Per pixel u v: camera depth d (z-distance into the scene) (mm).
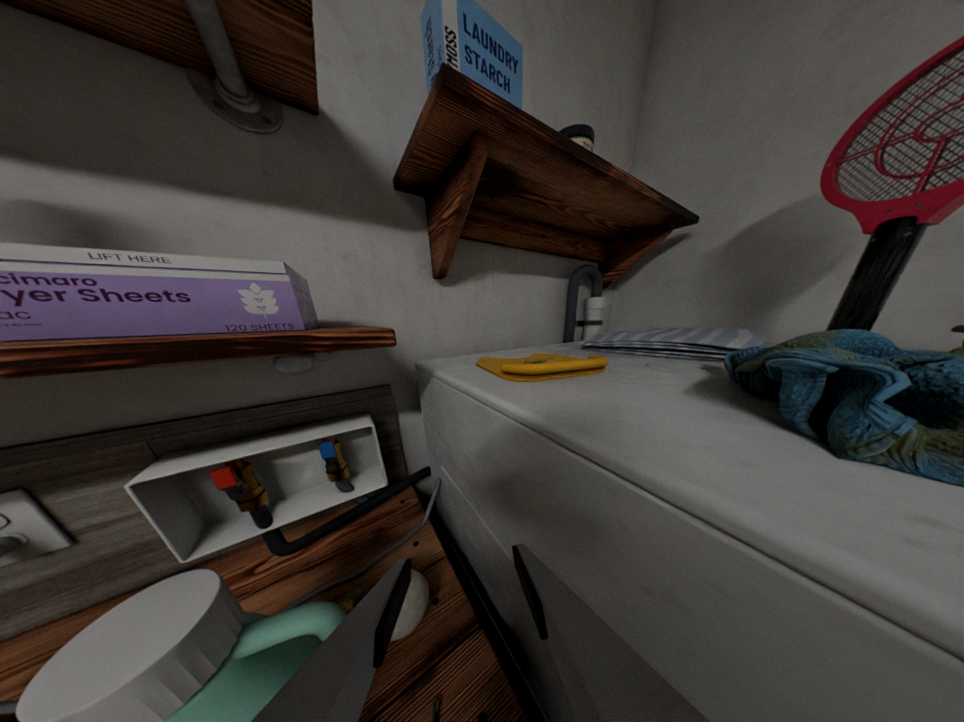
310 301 269
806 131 426
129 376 275
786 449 111
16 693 229
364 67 314
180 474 310
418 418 500
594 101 529
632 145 635
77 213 231
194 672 125
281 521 339
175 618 129
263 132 279
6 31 194
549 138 274
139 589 317
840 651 66
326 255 344
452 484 355
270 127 279
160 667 114
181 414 307
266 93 269
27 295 143
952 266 352
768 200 477
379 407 437
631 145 632
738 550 80
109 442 274
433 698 218
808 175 434
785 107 439
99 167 231
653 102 590
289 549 314
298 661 168
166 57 230
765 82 451
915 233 270
